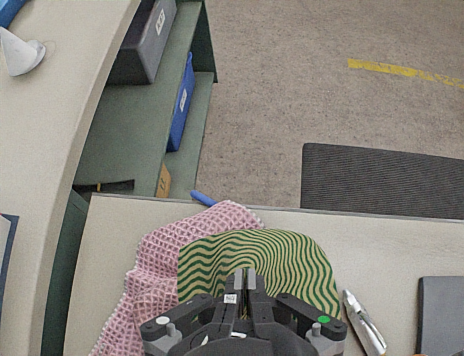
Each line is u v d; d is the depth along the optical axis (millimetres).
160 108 1031
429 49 1708
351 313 370
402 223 424
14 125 464
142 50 940
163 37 1101
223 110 1614
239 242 339
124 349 364
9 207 412
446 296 370
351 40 1743
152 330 201
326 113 1571
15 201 414
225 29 1824
